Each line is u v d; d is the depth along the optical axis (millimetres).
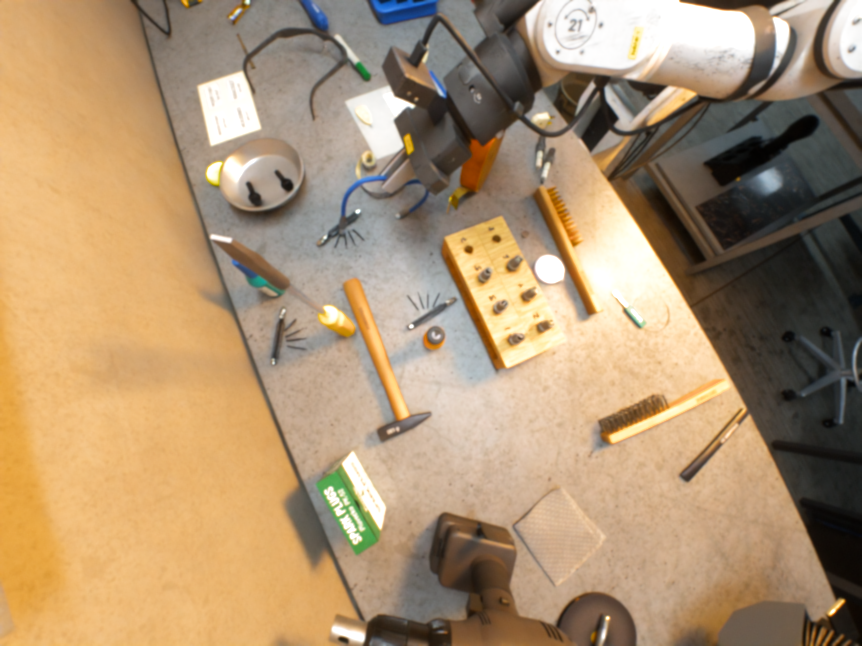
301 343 444
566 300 470
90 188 272
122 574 161
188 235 428
